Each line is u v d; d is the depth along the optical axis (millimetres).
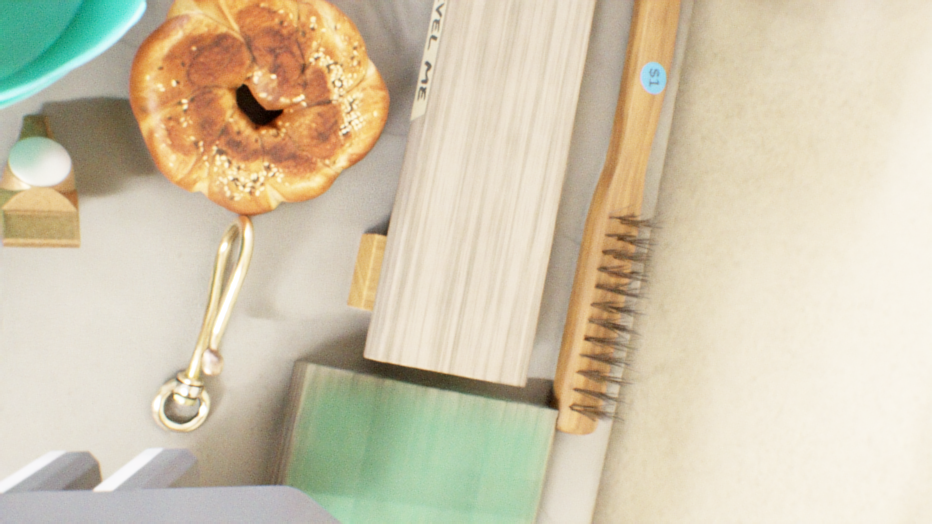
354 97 518
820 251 600
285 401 544
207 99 486
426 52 547
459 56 541
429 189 534
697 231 693
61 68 389
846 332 573
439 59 536
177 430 515
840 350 574
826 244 597
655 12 613
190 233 519
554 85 566
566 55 569
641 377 711
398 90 564
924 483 510
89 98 495
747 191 661
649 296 721
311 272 547
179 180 491
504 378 555
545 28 563
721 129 693
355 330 559
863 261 572
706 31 725
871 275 566
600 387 610
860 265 573
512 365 557
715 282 669
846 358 569
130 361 509
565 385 602
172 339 517
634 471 697
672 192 723
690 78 730
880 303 557
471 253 545
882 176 572
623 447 712
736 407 632
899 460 526
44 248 489
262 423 539
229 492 130
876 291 561
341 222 553
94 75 495
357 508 543
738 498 615
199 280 522
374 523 547
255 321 535
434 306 537
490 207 550
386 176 563
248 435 536
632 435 707
